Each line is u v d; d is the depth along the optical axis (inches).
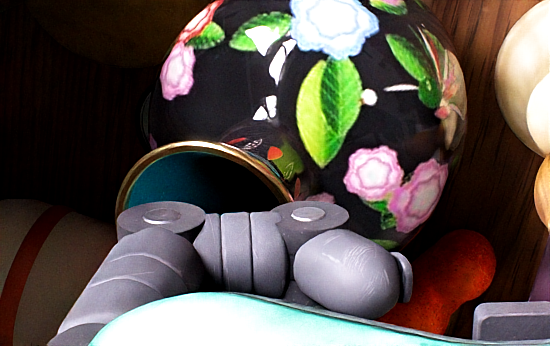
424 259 19.63
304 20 14.10
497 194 19.51
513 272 19.98
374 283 9.30
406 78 14.12
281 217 10.10
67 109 21.89
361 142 14.05
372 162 14.14
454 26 18.61
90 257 20.19
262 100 14.12
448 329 20.88
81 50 20.67
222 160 18.10
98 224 21.11
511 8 18.17
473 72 18.81
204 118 14.57
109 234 20.82
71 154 22.27
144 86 21.09
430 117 14.31
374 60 13.99
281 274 9.90
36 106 22.12
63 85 21.71
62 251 20.21
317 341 6.66
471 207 19.77
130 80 21.15
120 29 20.06
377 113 13.98
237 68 14.27
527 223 19.52
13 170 22.93
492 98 18.87
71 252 20.21
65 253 20.19
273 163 13.01
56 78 21.70
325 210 10.27
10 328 20.06
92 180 22.34
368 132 14.02
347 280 9.33
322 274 9.53
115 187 22.21
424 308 19.20
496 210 19.63
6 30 21.67
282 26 14.12
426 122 14.26
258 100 14.14
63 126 22.08
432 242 20.30
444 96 14.69
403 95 14.06
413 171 14.31
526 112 16.74
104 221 22.63
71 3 20.16
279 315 6.97
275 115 14.05
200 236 9.87
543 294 19.81
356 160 14.12
